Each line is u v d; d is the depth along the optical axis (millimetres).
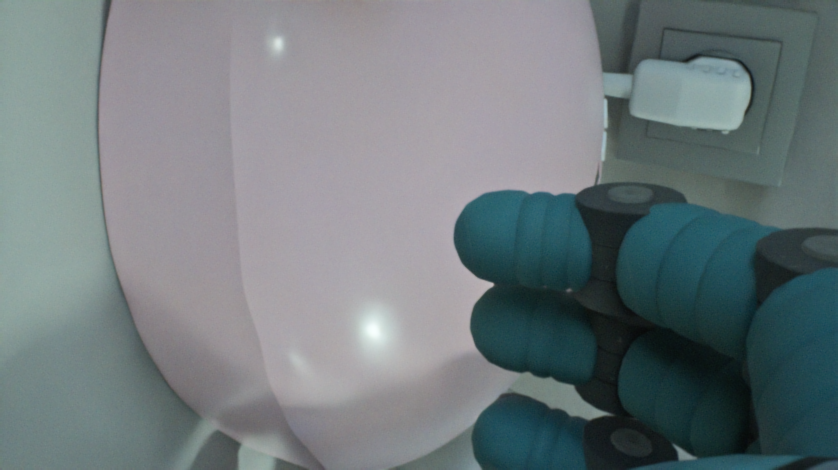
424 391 231
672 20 378
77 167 187
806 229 71
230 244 184
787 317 58
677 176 427
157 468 241
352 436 233
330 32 175
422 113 187
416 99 186
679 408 83
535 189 224
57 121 178
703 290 71
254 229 181
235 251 184
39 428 192
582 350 93
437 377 230
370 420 229
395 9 181
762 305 64
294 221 182
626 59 416
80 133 185
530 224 85
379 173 185
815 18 352
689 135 393
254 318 193
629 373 88
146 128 184
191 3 176
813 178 399
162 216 190
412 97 185
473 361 238
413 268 200
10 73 164
